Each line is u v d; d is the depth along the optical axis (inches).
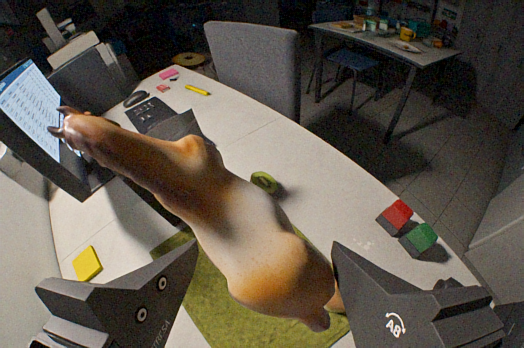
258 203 4.31
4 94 7.38
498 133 50.84
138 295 2.90
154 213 19.31
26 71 11.86
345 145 55.85
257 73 22.51
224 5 60.70
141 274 3.34
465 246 37.84
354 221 16.27
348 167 18.57
